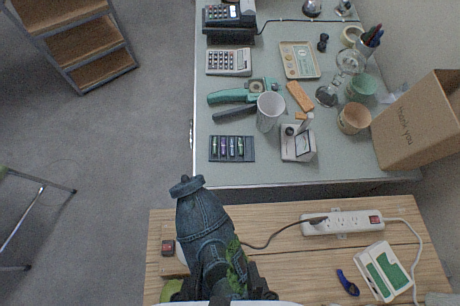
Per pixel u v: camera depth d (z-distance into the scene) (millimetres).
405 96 564
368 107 736
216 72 732
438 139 481
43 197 1277
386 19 790
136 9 1935
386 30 790
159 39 1818
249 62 738
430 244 596
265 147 652
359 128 637
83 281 1132
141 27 1856
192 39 1844
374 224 574
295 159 628
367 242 586
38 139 1410
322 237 583
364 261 542
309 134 603
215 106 696
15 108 1483
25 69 1608
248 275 174
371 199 633
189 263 200
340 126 681
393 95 760
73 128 1456
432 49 632
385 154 628
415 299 533
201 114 681
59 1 1227
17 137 1406
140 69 1684
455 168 581
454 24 579
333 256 566
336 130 692
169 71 1696
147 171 1378
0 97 1507
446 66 597
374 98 753
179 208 205
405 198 642
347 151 666
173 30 1869
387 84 789
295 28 862
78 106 1523
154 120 1522
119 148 1424
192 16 1952
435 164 629
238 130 668
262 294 142
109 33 1462
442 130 474
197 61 762
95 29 1466
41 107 1500
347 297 533
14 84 1553
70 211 1257
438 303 508
